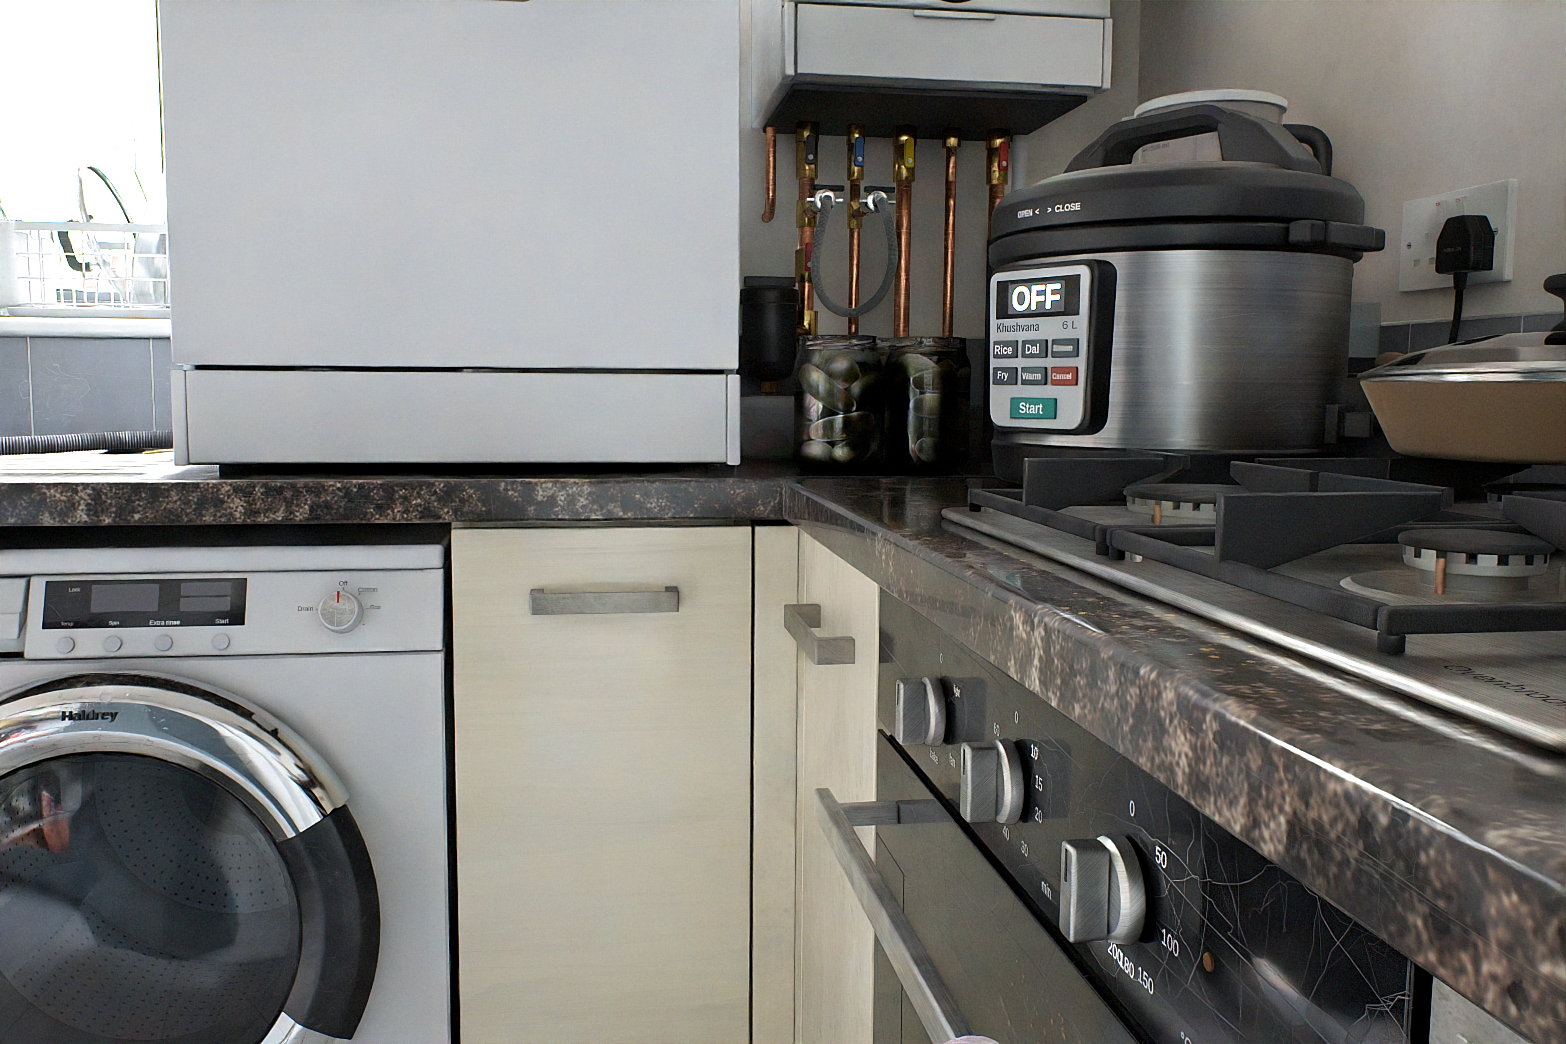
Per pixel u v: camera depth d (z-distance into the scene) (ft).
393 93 4.004
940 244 6.082
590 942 4.136
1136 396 3.254
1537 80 3.564
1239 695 1.247
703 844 4.161
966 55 4.946
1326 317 3.294
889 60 4.904
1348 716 1.170
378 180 4.022
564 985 4.137
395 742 3.972
